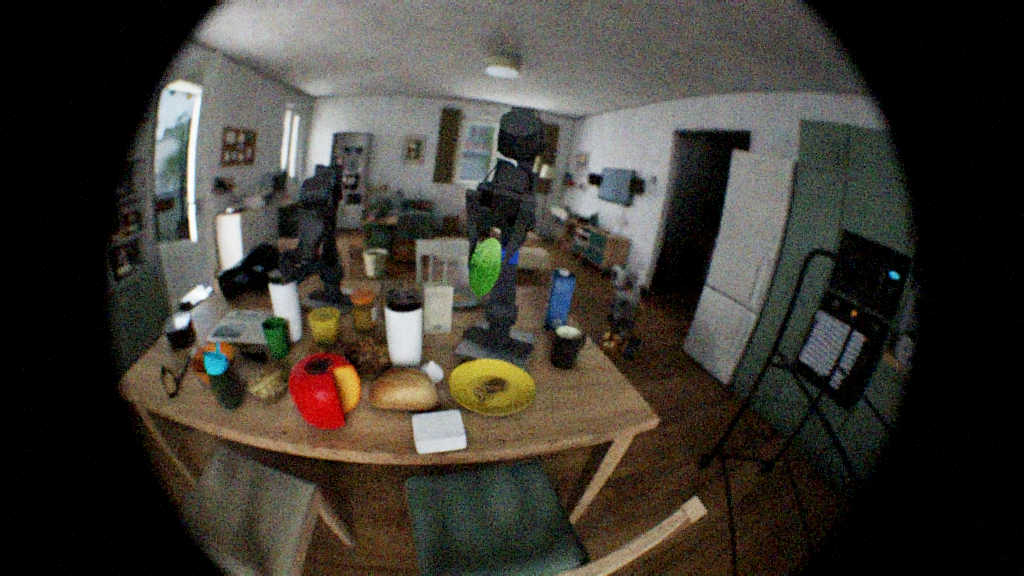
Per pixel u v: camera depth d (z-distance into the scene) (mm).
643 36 1782
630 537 873
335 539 688
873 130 606
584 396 693
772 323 1573
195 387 390
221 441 828
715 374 2017
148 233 1021
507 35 2285
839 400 924
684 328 2971
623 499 1075
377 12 1673
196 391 382
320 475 943
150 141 864
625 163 4283
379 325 866
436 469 1160
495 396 652
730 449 1314
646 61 2265
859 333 845
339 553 637
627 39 1924
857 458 654
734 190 1860
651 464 1275
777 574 455
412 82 4048
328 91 4055
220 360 375
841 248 1079
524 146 395
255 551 290
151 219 1104
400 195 4967
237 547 269
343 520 782
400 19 1877
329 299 910
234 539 283
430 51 2754
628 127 4122
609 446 664
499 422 582
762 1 694
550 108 5239
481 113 5418
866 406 713
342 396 499
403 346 624
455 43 2534
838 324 999
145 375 310
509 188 395
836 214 1032
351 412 522
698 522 886
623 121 4232
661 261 4234
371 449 451
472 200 397
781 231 1475
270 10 1090
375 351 673
